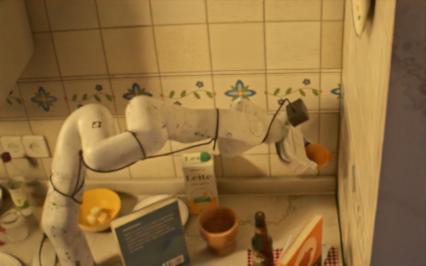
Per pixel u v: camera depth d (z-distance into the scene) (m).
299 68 1.684
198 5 1.541
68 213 1.416
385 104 0.928
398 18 0.838
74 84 1.650
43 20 1.516
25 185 1.754
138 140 1.258
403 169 1.010
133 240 1.514
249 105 1.530
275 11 1.571
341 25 1.612
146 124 1.269
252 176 1.911
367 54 1.159
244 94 1.722
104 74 1.641
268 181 1.900
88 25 1.542
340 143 1.795
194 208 1.835
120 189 1.878
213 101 1.728
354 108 1.402
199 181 1.773
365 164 1.226
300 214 1.870
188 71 1.661
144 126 1.266
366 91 1.187
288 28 1.605
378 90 1.030
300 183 1.915
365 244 1.244
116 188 1.875
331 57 1.670
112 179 1.870
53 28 1.534
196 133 1.392
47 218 1.391
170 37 1.590
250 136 1.440
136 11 1.533
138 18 1.546
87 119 1.301
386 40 0.933
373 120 1.101
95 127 1.278
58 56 1.590
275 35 1.615
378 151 1.002
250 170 1.896
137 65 1.633
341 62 1.683
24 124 1.719
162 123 1.301
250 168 1.891
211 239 1.656
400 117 0.944
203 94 1.710
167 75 1.662
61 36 1.553
